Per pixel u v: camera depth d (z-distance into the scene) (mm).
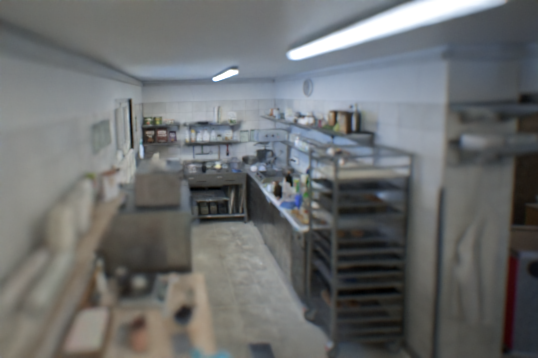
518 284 2364
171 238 2175
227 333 2720
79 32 1273
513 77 2024
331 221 2494
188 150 5540
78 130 1906
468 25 1389
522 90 2031
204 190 5385
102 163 2476
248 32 1395
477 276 2046
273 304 3075
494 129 2048
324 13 1091
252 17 1117
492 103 2023
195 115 5486
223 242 4391
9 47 1088
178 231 2172
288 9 1023
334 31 1309
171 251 2184
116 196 1929
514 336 2404
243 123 5528
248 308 3027
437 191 2110
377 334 2656
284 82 5034
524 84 2031
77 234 1400
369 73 2814
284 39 1606
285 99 5001
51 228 1231
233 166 5110
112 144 2876
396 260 2373
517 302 2377
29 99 1296
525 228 2789
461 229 2105
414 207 2322
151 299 1793
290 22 1219
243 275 3579
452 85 2015
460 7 1070
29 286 1012
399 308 2521
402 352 2467
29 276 1015
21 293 962
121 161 3509
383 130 2642
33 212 1287
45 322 864
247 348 2553
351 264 2364
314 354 2474
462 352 2191
